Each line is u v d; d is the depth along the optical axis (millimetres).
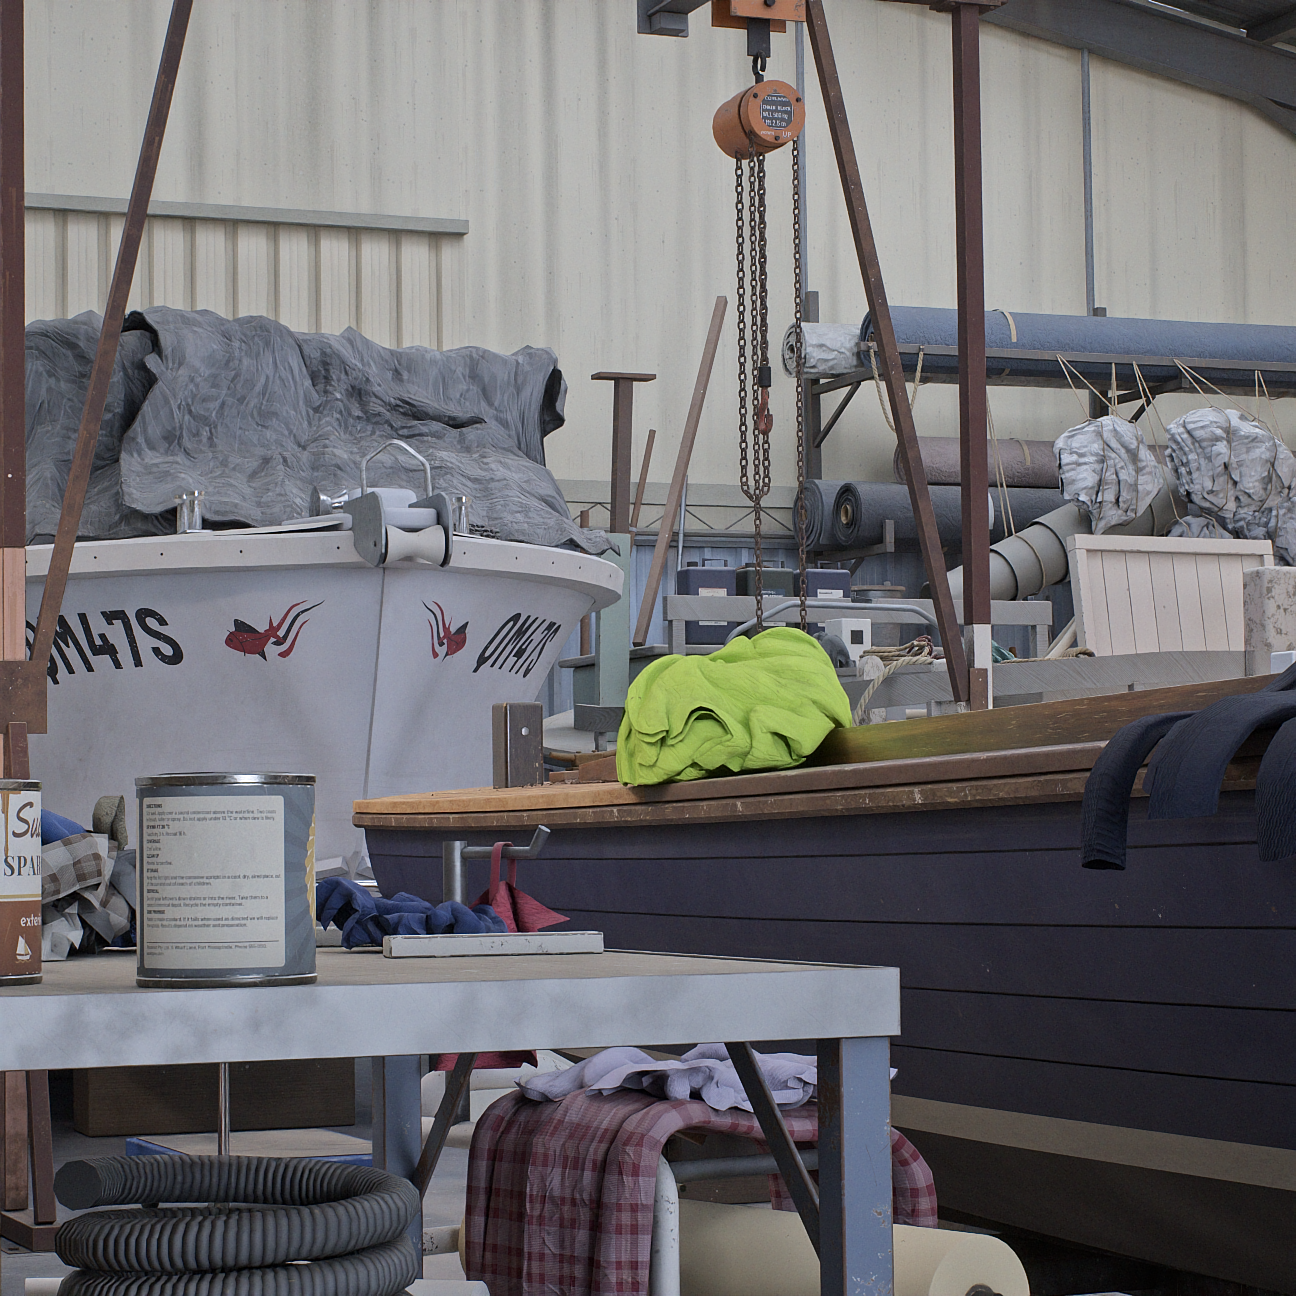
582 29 15371
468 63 15140
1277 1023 2868
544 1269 2711
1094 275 16369
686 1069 2697
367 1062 12766
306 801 1965
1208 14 16655
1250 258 16710
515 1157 2767
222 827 1928
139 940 1957
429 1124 2954
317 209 14812
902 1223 2848
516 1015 1939
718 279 15563
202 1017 1867
